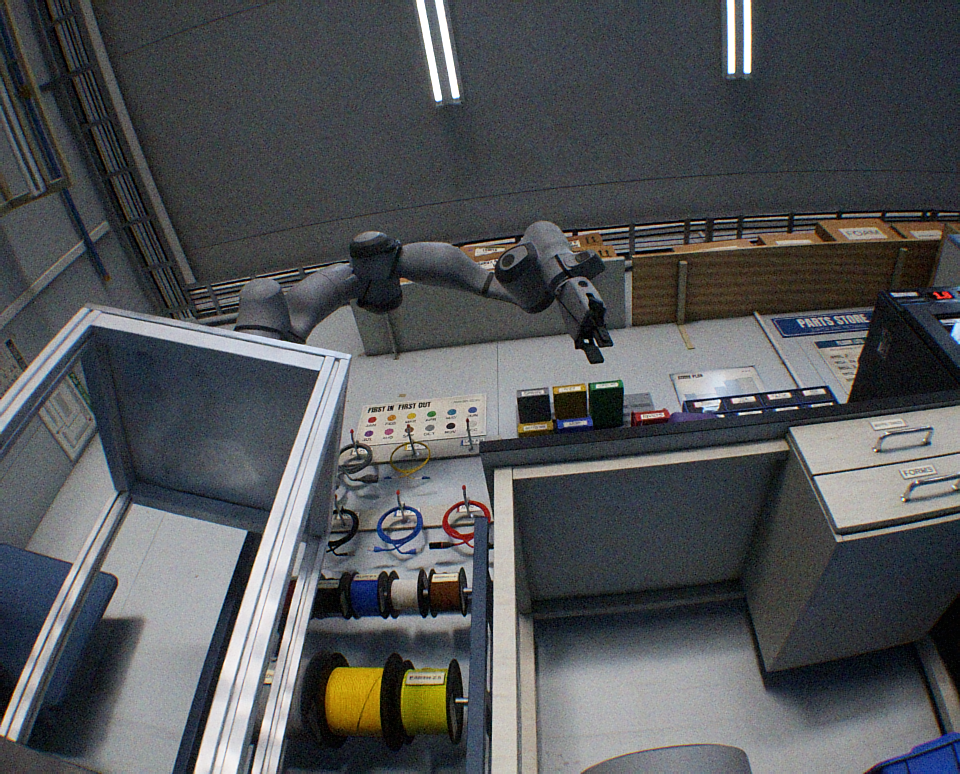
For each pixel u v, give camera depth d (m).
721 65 2.329
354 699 1.015
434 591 1.210
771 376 1.862
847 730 0.978
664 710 1.122
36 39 1.838
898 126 2.379
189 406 0.992
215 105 2.545
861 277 1.992
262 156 2.724
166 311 2.759
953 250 1.550
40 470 1.931
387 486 1.781
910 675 1.020
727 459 0.954
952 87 2.177
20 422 0.684
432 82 2.442
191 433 1.036
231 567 1.621
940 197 2.586
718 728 1.063
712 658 1.188
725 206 2.788
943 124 2.318
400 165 2.752
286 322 1.267
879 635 0.981
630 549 1.179
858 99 2.330
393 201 2.877
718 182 2.708
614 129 2.581
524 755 1.047
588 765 1.063
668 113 2.507
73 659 1.185
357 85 2.495
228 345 0.875
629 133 2.588
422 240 3.015
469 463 1.800
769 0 2.098
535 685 1.177
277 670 0.923
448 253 1.377
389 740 0.988
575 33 2.302
